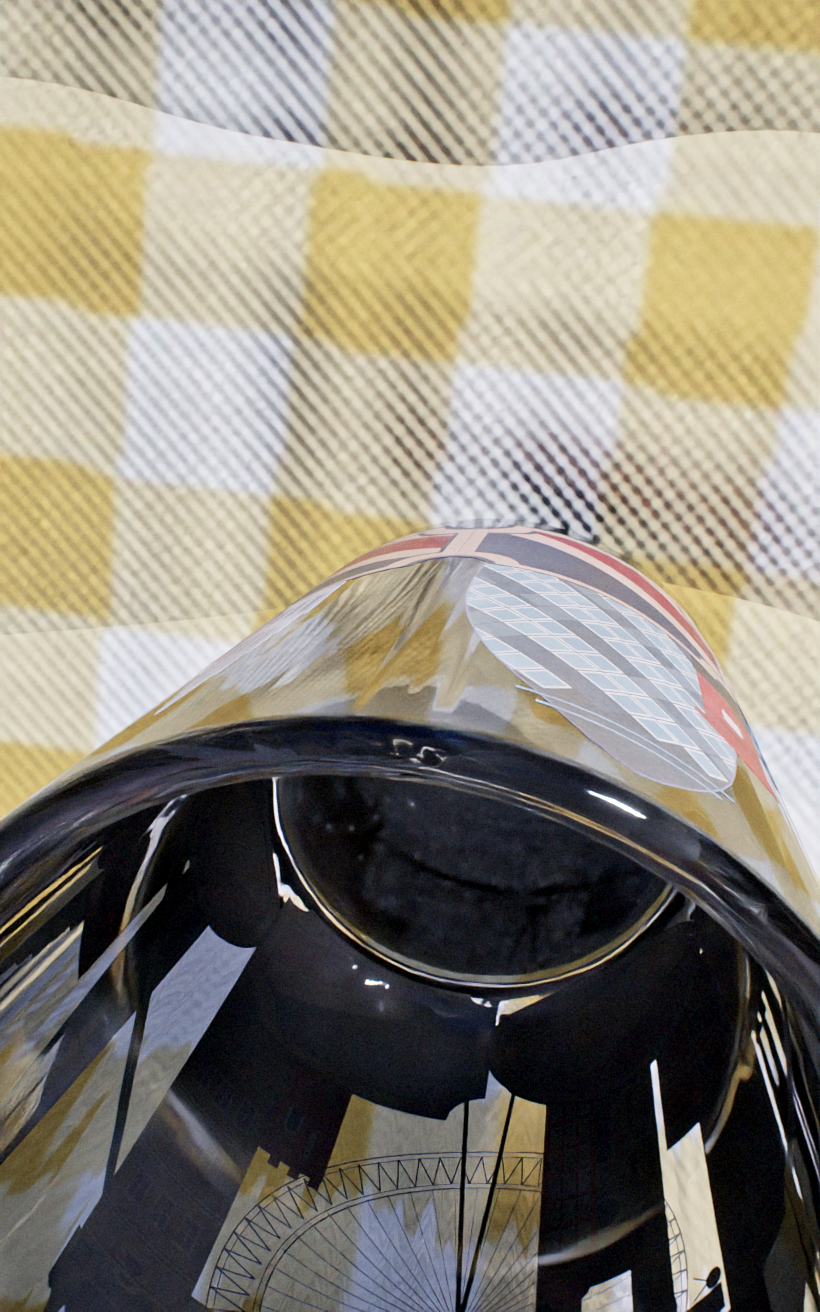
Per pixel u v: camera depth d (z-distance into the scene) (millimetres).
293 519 138
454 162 128
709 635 136
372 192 130
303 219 131
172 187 132
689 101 125
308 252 132
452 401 133
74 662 144
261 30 127
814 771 138
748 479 132
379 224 130
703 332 129
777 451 131
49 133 132
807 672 136
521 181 128
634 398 132
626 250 129
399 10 126
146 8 128
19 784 147
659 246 128
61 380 137
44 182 133
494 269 130
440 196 129
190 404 136
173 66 129
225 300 133
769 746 138
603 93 126
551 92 126
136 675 143
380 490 136
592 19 124
